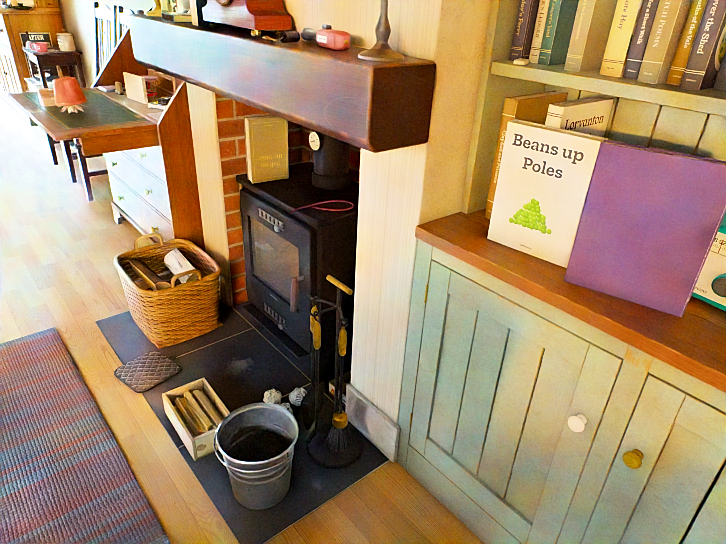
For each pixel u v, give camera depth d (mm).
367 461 1607
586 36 1022
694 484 899
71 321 2182
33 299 2313
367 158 1317
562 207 1039
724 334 888
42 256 2661
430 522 1439
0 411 1717
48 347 2017
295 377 1932
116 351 2016
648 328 893
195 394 1727
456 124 1188
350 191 1800
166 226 2396
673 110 1102
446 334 1284
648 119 1144
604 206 931
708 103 853
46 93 2302
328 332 1801
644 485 967
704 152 1079
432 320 1297
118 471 1532
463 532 1417
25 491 1459
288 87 1181
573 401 1037
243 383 1890
